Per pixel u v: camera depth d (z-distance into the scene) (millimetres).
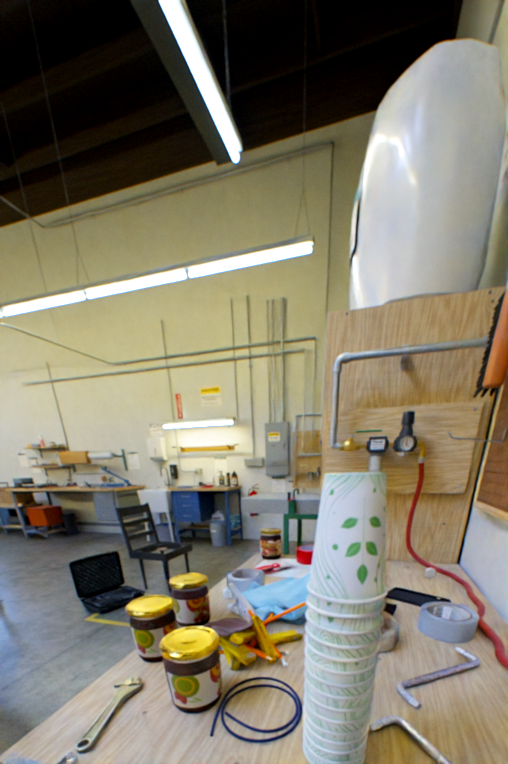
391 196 884
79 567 2930
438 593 882
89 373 5277
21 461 6378
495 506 812
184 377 4879
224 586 971
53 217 4536
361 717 349
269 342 4321
